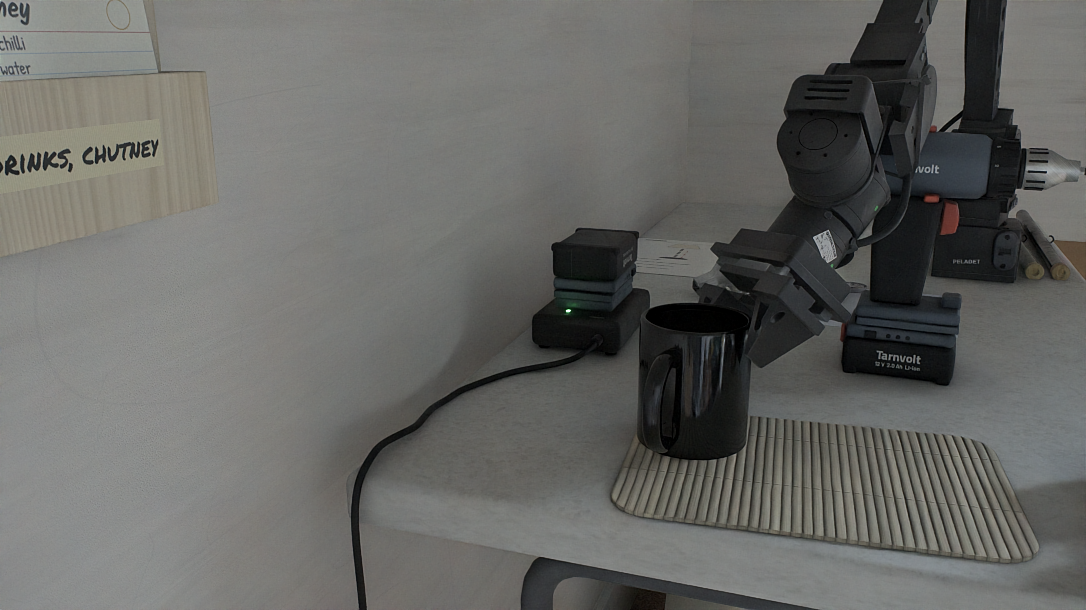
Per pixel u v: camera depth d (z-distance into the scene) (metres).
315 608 0.689
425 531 0.636
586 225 1.267
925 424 0.729
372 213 0.715
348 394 0.706
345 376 0.699
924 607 0.529
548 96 1.073
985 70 1.067
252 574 0.610
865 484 0.625
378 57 0.703
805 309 0.620
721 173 1.892
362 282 0.710
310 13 0.614
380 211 0.727
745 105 1.841
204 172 0.477
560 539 0.600
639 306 0.947
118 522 0.492
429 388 0.841
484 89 0.897
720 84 1.846
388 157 0.731
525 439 0.704
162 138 0.446
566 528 0.596
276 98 0.588
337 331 0.683
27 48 0.396
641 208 1.567
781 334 0.632
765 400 0.778
